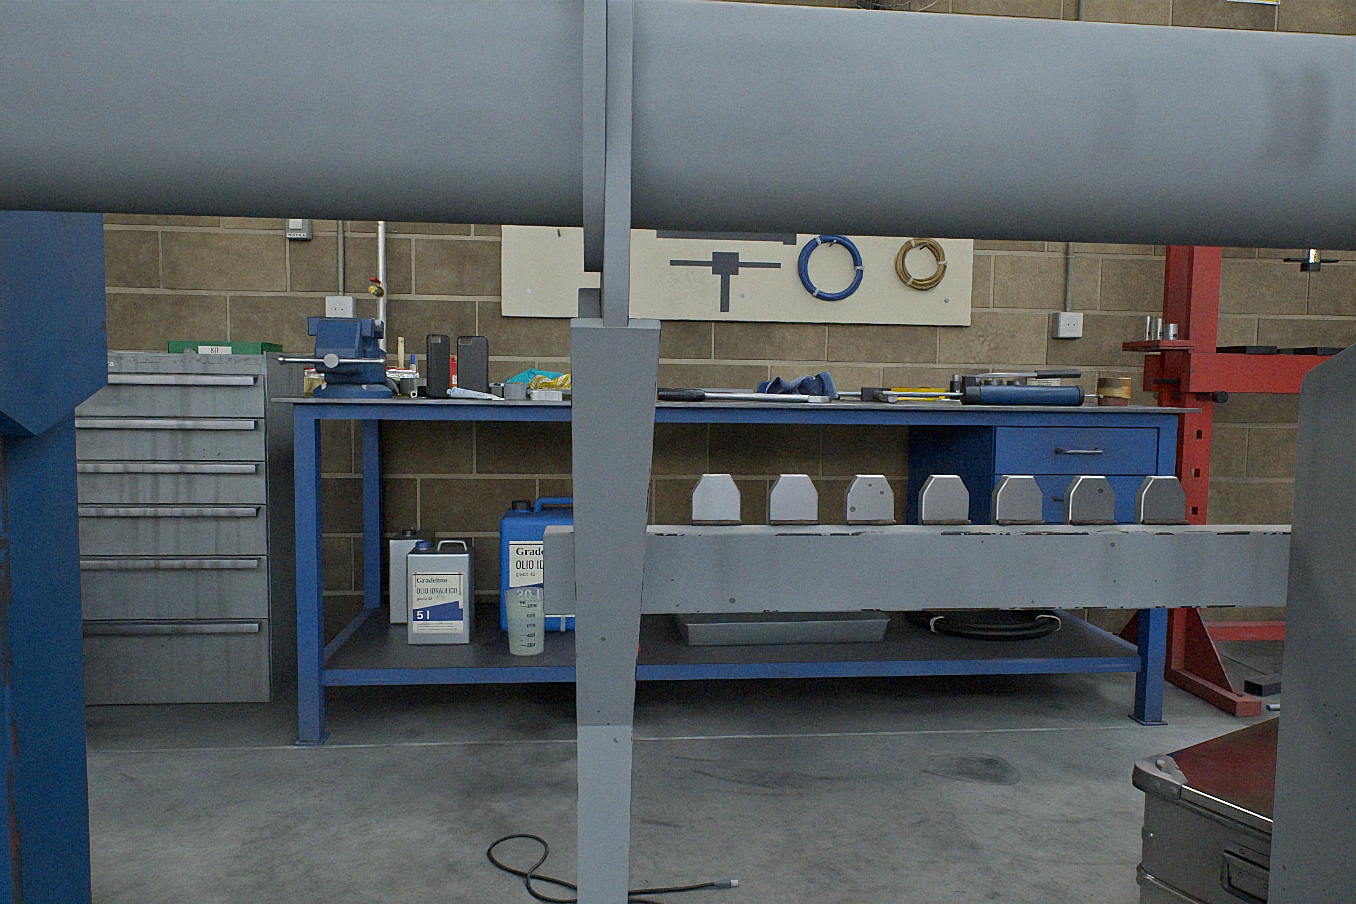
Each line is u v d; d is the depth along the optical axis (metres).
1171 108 0.368
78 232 0.571
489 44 0.342
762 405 2.332
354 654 2.471
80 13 0.329
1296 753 0.813
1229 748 1.497
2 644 0.537
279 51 0.335
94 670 2.549
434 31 0.341
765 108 0.353
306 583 2.295
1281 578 0.824
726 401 2.491
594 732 0.590
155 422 2.482
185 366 2.528
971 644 2.650
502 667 2.388
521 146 0.351
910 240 3.135
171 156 0.344
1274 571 0.823
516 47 0.343
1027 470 2.457
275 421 2.630
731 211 0.380
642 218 0.383
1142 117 0.367
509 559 2.677
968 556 0.794
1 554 0.534
